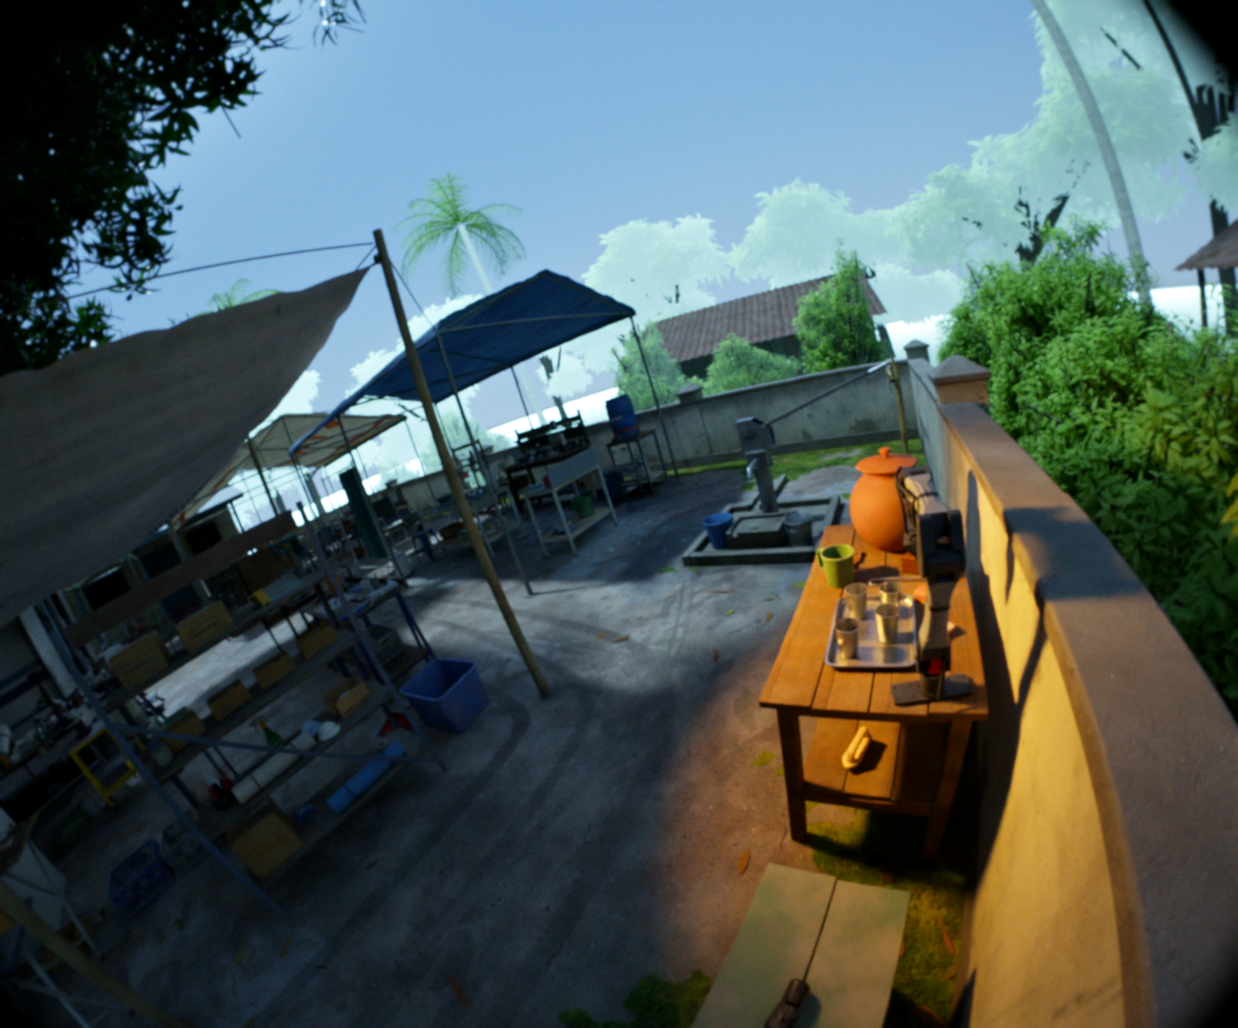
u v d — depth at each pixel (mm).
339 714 1920
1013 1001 353
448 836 1779
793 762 1180
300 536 12659
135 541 2353
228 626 1497
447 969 1138
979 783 1068
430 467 14353
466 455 12970
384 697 2023
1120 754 308
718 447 6923
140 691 1106
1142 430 1619
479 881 1512
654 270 17114
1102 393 1958
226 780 1464
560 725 2394
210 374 1526
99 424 1143
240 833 1368
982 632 1317
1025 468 1087
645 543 4685
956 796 1209
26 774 2145
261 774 1473
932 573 734
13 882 938
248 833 1376
